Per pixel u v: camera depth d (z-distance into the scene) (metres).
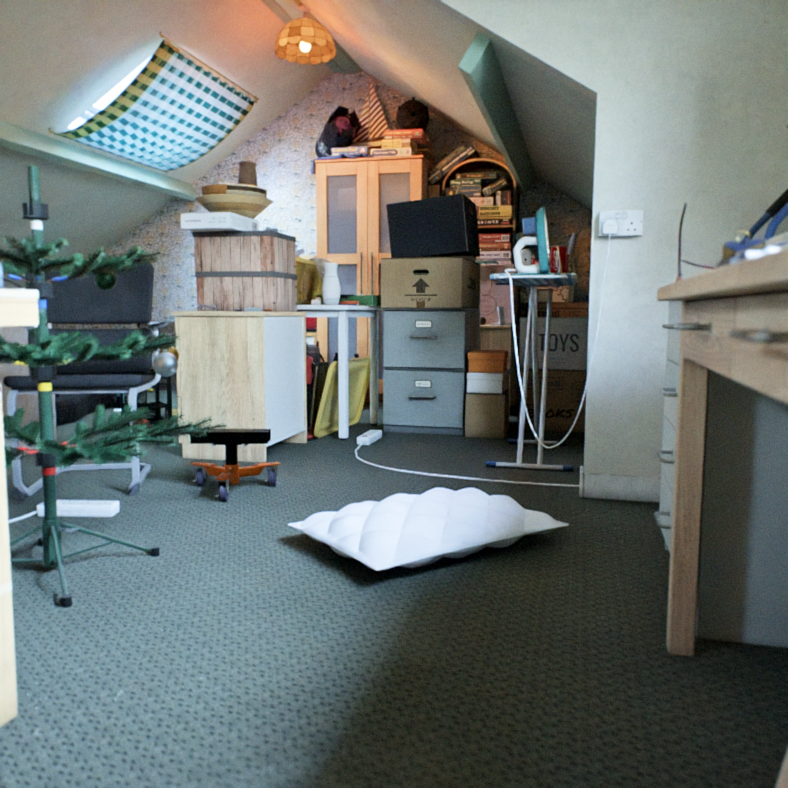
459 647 1.530
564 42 2.621
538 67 2.759
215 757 1.153
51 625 1.633
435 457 3.519
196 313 3.376
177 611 1.708
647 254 2.630
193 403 3.443
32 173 1.836
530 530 2.121
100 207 5.825
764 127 2.497
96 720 1.257
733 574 1.551
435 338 4.110
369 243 5.465
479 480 3.043
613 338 2.689
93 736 1.210
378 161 5.382
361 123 5.792
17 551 2.131
